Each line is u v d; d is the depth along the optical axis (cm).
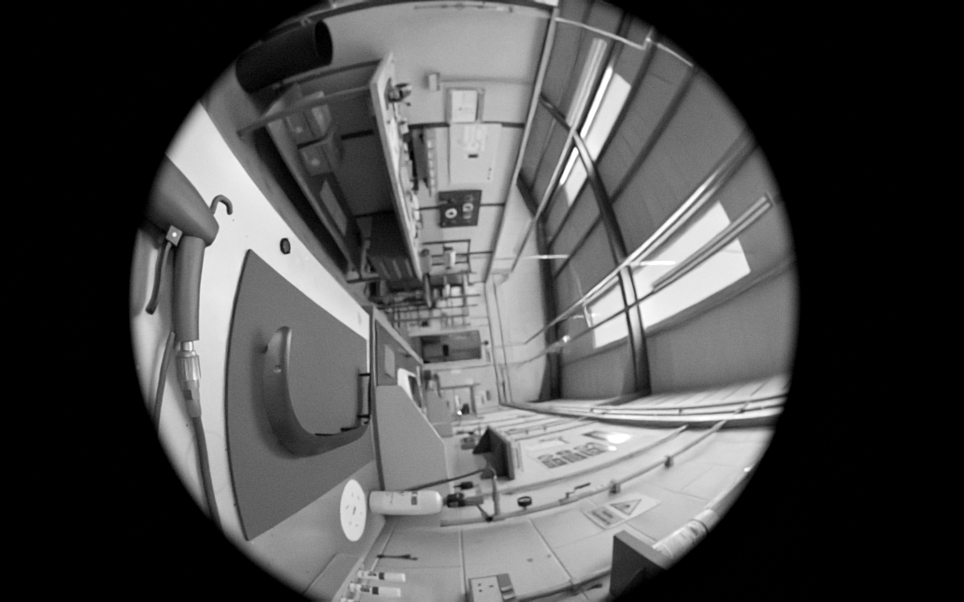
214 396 16.6
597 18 278.5
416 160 211.3
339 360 51.1
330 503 33.1
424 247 354.0
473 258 393.7
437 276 433.2
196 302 14.1
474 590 27.5
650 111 279.9
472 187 254.2
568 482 84.3
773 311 125.9
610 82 368.8
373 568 37.1
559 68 499.1
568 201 690.5
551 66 523.0
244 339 22.7
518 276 827.5
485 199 274.1
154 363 9.8
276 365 25.5
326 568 22.1
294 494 24.1
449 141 195.5
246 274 23.8
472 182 246.1
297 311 36.2
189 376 12.5
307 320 39.3
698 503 34.4
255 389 23.2
